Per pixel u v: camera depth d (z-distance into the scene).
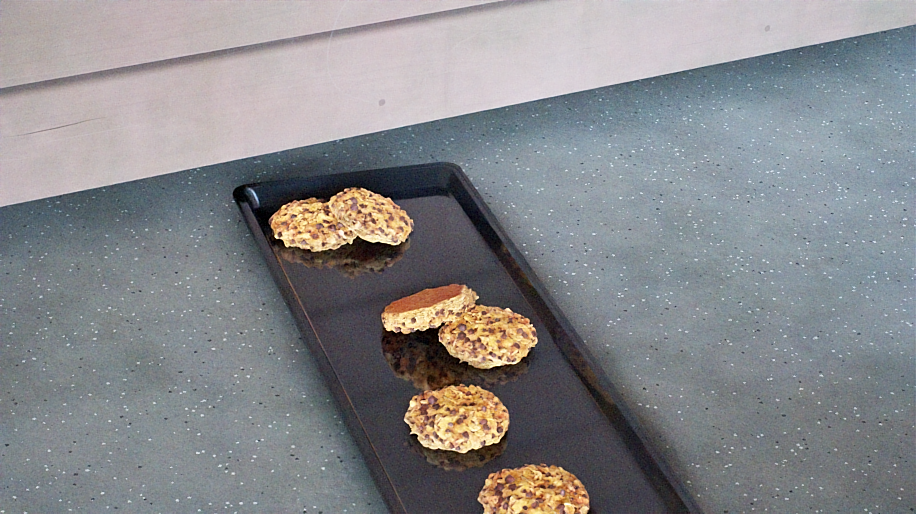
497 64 1.861
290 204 1.752
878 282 1.720
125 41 1.674
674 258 1.741
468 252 1.725
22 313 1.624
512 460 1.473
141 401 1.527
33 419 1.501
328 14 1.753
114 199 1.789
